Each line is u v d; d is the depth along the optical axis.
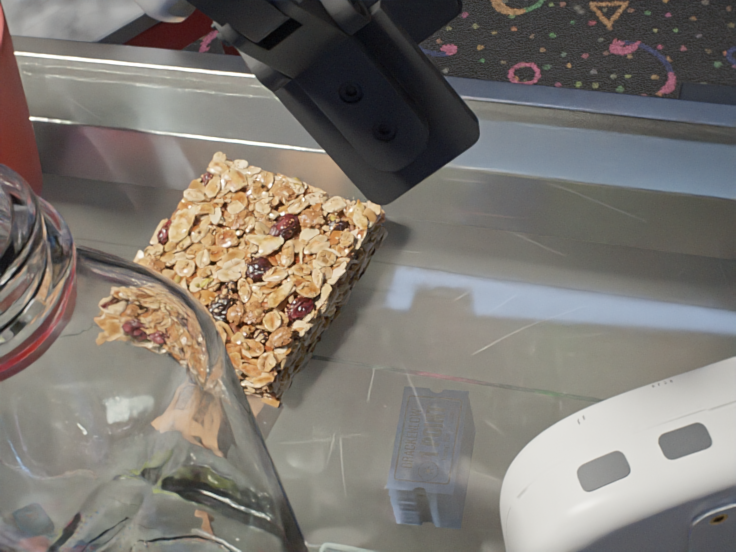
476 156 0.628
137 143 0.673
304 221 0.587
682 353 0.715
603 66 1.930
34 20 1.003
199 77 0.675
